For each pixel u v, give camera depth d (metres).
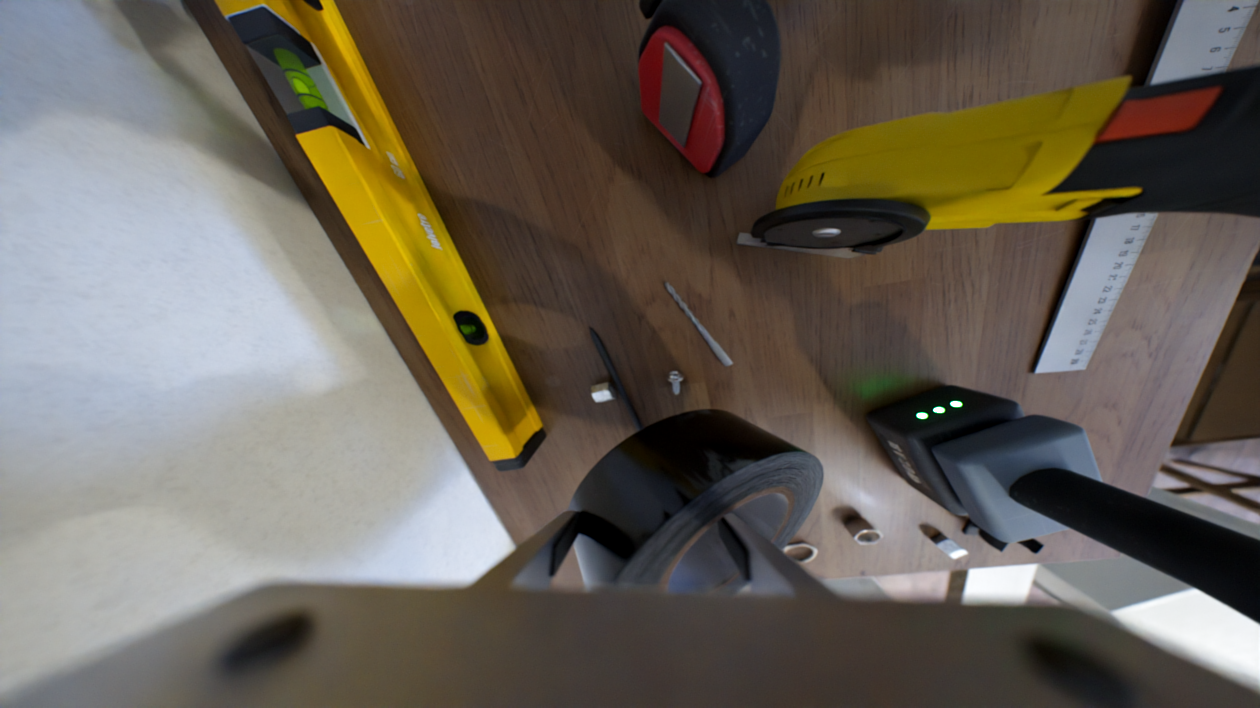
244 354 0.135
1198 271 0.175
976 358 0.199
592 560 0.099
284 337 0.152
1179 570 0.105
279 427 0.141
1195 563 0.102
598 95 0.154
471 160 0.166
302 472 0.144
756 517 0.153
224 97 0.154
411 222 0.153
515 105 0.156
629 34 0.145
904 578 1.566
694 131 0.132
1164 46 0.135
